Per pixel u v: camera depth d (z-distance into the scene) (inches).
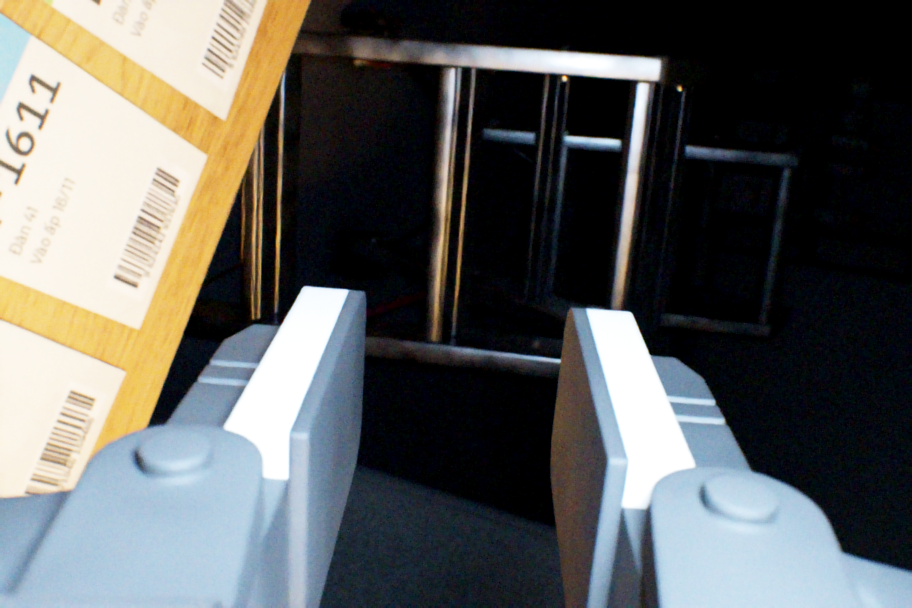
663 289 53.00
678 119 49.31
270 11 21.76
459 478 104.10
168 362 21.06
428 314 48.85
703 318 84.97
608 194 128.22
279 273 51.79
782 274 86.73
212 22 20.20
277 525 2.77
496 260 101.67
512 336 51.36
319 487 3.16
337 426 3.53
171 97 19.66
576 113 106.21
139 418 20.62
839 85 155.63
